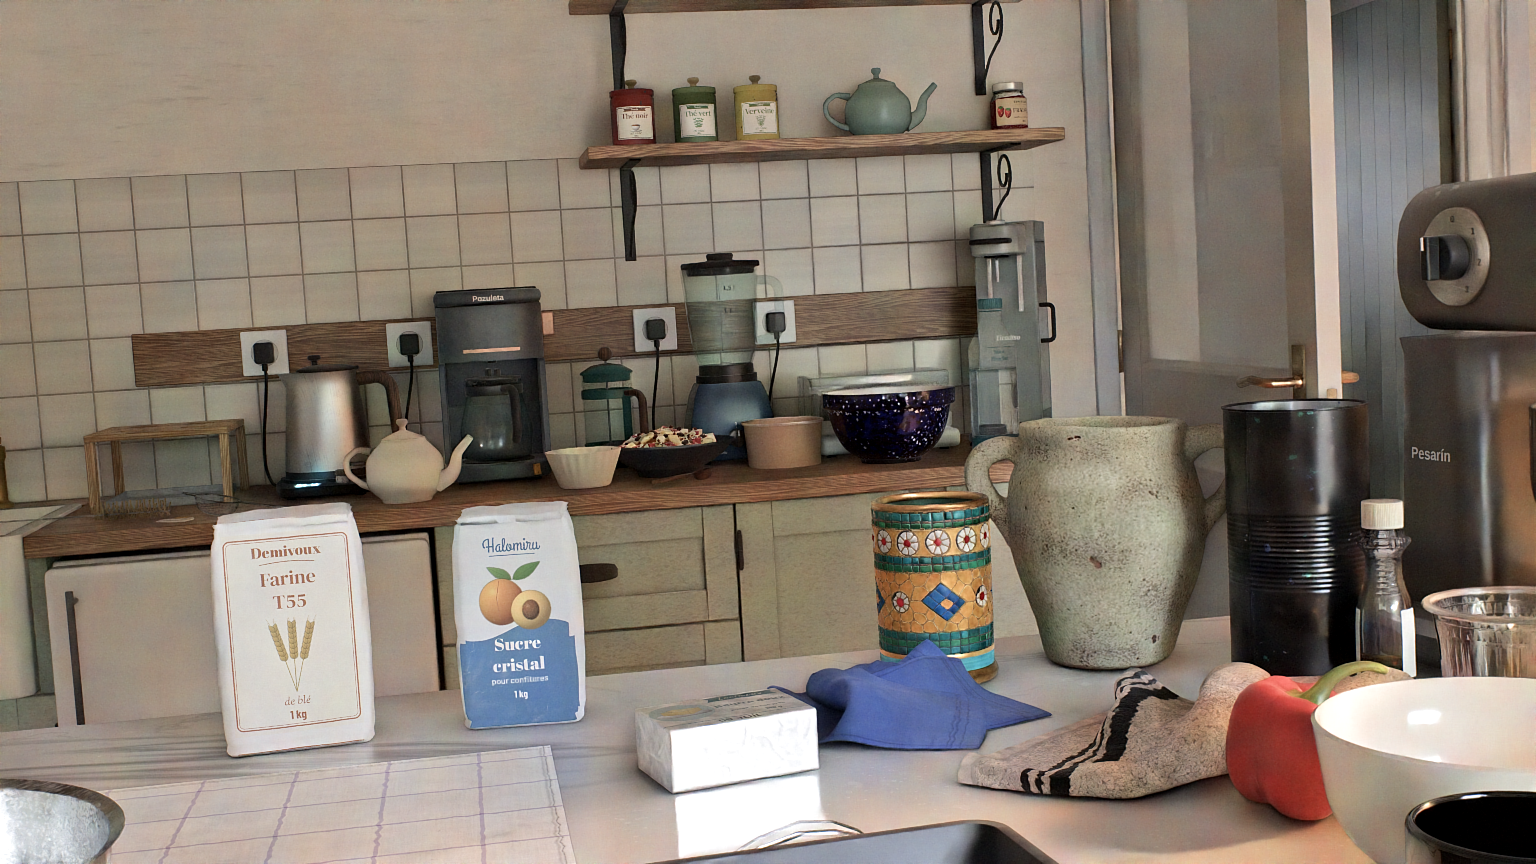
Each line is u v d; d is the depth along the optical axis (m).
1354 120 5.737
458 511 2.800
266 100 3.276
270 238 3.285
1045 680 1.287
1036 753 1.075
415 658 2.758
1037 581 1.307
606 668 2.883
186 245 3.259
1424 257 1.246
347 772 1.137
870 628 2.969
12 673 2.683
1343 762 0.769
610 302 3.409
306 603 1.193
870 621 2.968
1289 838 0.901
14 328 3.215
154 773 1.166
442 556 2.821
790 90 3.454
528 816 1.015
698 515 2.892
